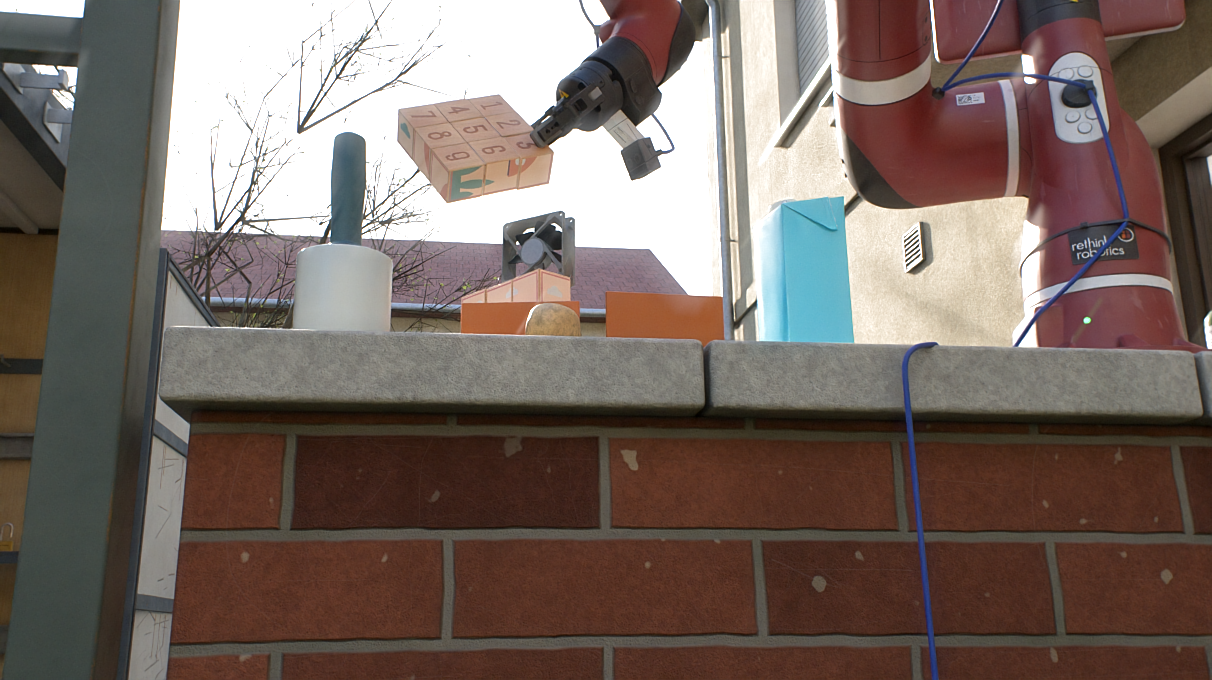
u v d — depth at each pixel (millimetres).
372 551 827
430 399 834
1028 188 1230
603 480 865
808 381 878
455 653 816
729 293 7712
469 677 813
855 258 5541
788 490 883
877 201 1298
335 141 1029
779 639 851
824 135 6048
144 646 4283
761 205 7206
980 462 911
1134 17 1202
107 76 867
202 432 834
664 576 851
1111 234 1071
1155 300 1055
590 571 845
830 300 1090
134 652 4146
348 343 837
